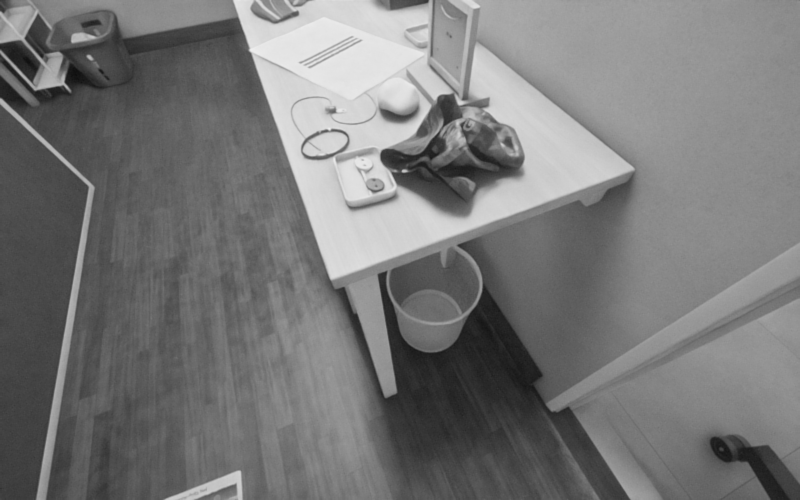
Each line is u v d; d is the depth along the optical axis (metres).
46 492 0.900
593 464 0.904
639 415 0.968
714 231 0.410
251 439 0.960
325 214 0.441
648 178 0.465
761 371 1.028
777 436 0.929
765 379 1.015
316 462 0.924
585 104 0.519
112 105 1.983
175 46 2.402
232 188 1.552
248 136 1.775
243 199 1.510
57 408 1.014
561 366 0.839
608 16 0.441
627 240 0.531
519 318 0.962
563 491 0.872
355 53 0.690
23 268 1.069
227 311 1.194
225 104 1.956
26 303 1.036
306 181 0.478
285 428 0.974
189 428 0.981
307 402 1.013
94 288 1.264
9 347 0.940
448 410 0.990
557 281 0.737
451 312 1.164
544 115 0.552
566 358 0.806
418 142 0.459
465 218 0.431
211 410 1.008
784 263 0.358
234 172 1.615
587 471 0.895
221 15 2.380
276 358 1.092
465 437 0.949
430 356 1.082
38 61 2.145
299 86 0.625
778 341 1.079
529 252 0.800
